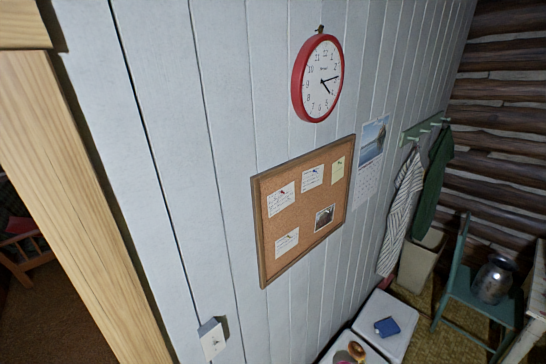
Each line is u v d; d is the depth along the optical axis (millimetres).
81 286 425
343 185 1018
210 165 556
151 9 389
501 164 1728
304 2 596
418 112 1432
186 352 696
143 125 449
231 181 613
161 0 394
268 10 535
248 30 519
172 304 606
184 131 489
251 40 529
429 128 1622
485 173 1818
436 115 1641
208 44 468
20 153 321
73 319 2172
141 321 533
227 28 483
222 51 491
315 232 977
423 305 2079
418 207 2031
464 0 1375
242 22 501
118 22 366
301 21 608
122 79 391
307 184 826
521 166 1655
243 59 529
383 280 2094
